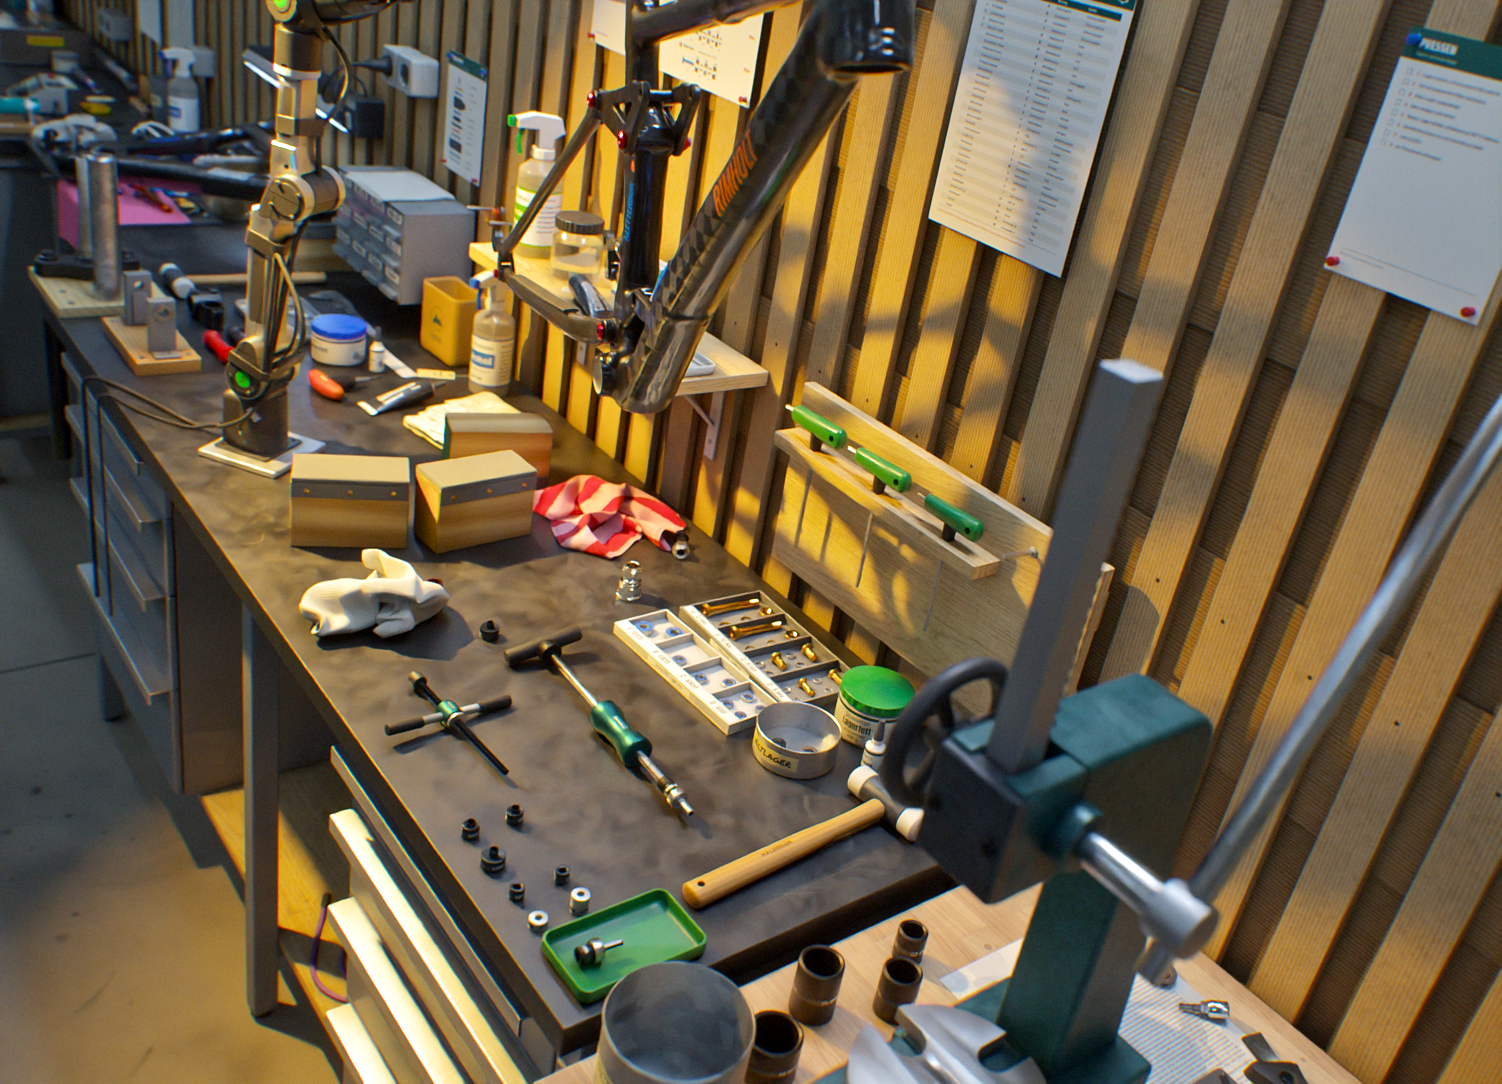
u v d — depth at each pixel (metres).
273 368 1.927
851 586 1.750
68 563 3.295
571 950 1.256
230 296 2.553
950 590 1.608
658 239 1.499
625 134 1.428
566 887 1.332
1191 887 0.781
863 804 1.494
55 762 2.675
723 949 1.296
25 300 3.437
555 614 1.770
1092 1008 1.027
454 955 1.468
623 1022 1.156
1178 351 1.374
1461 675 1.188
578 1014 1.196
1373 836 1.273
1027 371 1.534
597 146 2.154
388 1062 1.711
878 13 0.926
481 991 1.430
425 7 2.497
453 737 1.507
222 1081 2.113
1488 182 1.098
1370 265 1.185
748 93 1.809
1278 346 1.283
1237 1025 1.358
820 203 1.746
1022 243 1.469
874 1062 1.011
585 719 1.580
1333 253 1.209
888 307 1.667
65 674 2.920
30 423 3.545
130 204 2.904
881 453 1.664
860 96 1.646
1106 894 0.964
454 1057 1.525
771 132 1.074
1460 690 1.204
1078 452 0.737
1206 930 0.780
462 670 1.622
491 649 1.672
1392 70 1.162
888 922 1.399
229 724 2.393
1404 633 1.236
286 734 2.480
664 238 2.018
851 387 1.767
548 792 1.453
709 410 2.026
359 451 2.082
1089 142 1.380
